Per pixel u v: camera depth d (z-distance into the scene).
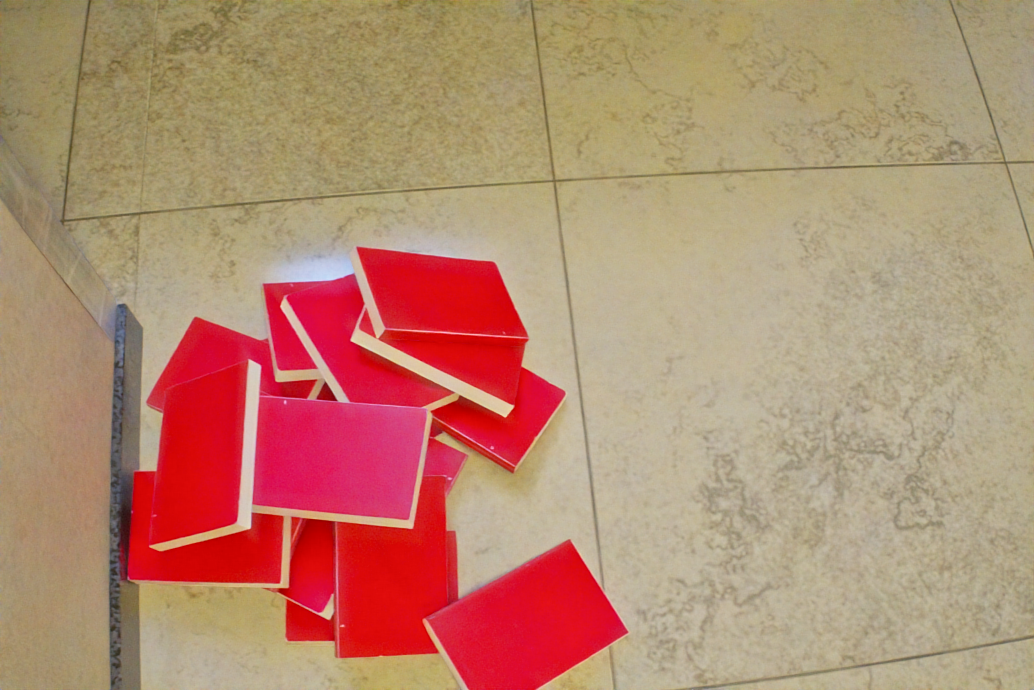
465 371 1.110
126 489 1.082
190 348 1.160
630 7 1.388
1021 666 1.092
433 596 1.060
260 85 1.324
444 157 1.293
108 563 1.032
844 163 1.313
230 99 1.315
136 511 1.071
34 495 0.853
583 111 1.325
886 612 1.112
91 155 1.281
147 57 1.337
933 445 1.182
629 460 1.165
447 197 1.273
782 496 1.155
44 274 0.917
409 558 1.056
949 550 1.138
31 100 1.309
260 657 1.073
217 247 1.240
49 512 0.884
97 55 1.337
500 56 1.351
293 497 1.009
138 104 1.310
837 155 1.317
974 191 1.308
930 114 1.348
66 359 0.963
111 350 1.107
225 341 1.156
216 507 0.998
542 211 1.271
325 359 1.088
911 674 1.087
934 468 1.172
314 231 1.251
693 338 1.219
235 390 1.058
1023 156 1.332
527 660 1.042
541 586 1.082
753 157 1.310
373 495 1.000
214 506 1.000
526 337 1.167
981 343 1.231
